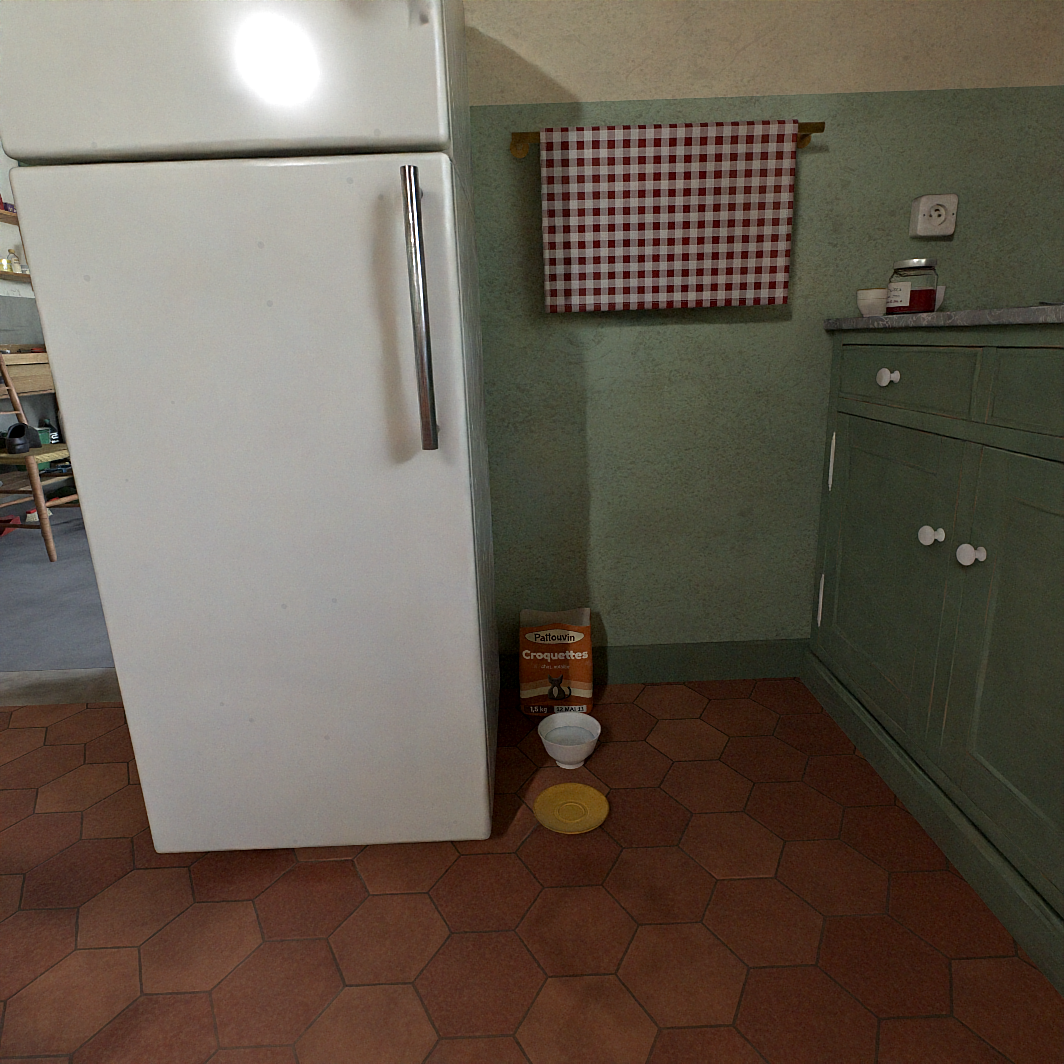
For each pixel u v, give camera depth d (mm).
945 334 1101
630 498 1621
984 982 915
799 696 1643
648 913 1044
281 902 1090
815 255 1485
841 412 1478
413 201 830
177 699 1067
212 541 1000
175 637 1039
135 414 950
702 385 1554
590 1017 888
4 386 3340
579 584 1676
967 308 1520
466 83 1283
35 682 1857
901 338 1228
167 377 938
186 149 868
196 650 1046
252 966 979
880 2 1361
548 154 1344
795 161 1355
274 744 1091
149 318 917
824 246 1480
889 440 1281
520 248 1471
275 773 1105
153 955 1003
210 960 991
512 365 1535
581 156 1346
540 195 1444
